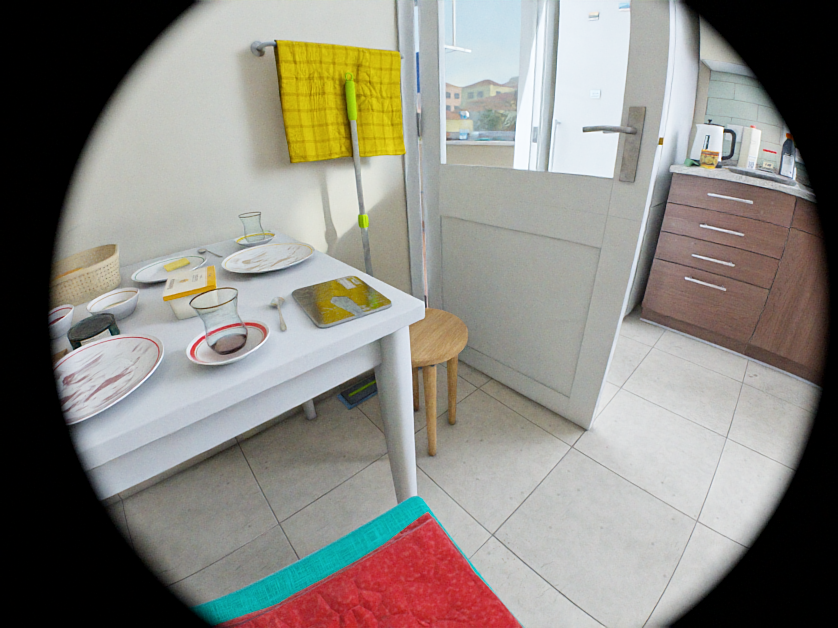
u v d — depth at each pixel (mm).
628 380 1516
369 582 425
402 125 1277
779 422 1205
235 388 400
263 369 423
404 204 1419
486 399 1434
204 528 918
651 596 737
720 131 1498
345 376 566
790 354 1394
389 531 501
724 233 1486
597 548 874
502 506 1009
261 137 968
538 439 1239
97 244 761
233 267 730
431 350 979
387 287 644
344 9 982
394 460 754
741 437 1170
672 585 750
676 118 1570
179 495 1009
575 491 1042
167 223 872
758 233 1374
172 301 519
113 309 519
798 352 1361
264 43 827
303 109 950
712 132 1508
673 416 1302
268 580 427
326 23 965
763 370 1517
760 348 1551
